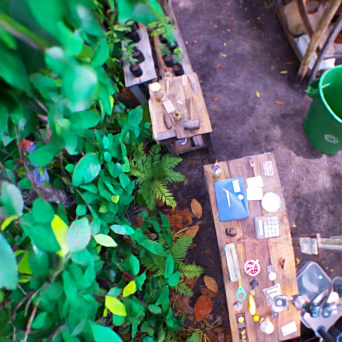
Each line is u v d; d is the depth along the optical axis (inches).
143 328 67.90
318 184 86.51
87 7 15.60
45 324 36.80
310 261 80.33
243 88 94.54
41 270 25.90
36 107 26.58
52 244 21.16
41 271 25.98
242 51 94.89
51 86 24.02
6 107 16.78
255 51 93.42
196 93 73.93
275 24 91.12
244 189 60.51
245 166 63.84
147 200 94.12
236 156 94.52
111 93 50.96
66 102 23.79
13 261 15.35
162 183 93.34
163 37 77.71
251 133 93.39
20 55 15.35
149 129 97.39
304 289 77.42
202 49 99.39
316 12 68.29
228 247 59.18
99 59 27.49
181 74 82.25
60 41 14.50
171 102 75.89
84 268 31.69
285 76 90.09
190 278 96.64
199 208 95.81
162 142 75.47
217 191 61.98
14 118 18.66
